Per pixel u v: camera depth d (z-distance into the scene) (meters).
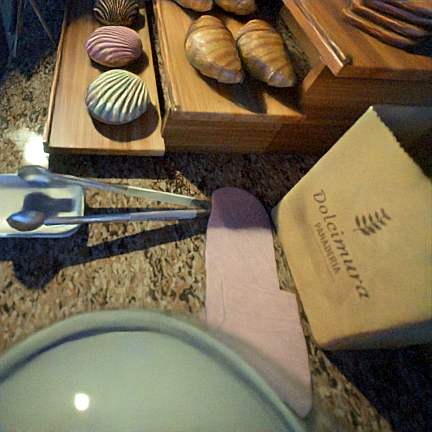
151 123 0.479
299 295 0.372
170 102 0.411
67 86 0.516
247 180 0.469
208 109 0.395
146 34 0.632
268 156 0.502
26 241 0.385
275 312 0.352
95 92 0.453
